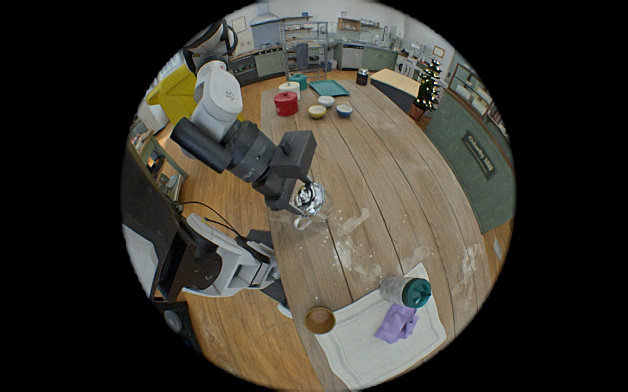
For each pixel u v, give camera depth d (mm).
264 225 1264
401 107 1095
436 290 323
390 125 691
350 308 332
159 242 84
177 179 1319
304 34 2325
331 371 217
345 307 334
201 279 196
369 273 380
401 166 559
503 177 651
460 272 334
